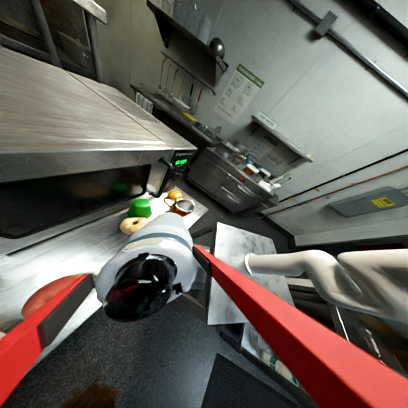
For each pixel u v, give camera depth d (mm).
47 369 542
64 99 204
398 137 1130
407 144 1134
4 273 217
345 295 266
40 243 262
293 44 1050
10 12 1194
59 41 1520
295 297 887
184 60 1438
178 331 828
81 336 636
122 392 592
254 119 1348
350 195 1603
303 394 493
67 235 292
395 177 1310
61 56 1317
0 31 998
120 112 275
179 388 680
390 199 1377
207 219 1718
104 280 65
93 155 169
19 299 208
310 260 335
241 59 1237
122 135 219
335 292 278
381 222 1636
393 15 813
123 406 571
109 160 194
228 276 51
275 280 536
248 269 490
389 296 210
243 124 1604
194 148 363
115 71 1886
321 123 1287
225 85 1425
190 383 710
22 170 130
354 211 1623
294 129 1414
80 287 55
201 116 1768
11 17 1214
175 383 685
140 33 1452
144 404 600
